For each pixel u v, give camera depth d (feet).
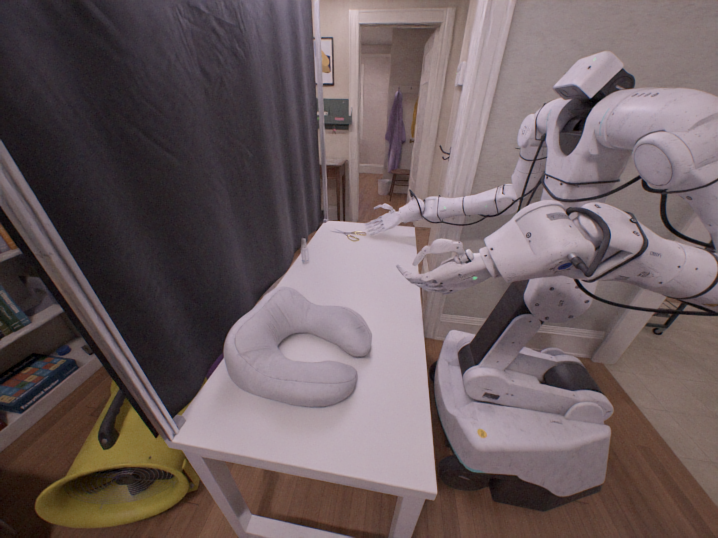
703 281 1.204
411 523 1.793
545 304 2.417
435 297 5.173
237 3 1.988
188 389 1.829
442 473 3.292
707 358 5.404
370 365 2.161
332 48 8.663
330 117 9.522
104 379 4.724
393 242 4.207
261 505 3.264
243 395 1.914
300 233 3.880
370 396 1.926
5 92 0.875
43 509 2.486
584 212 1.196
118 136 1.267
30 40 0.936
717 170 1.224
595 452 2.941
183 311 1.779
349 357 2.227
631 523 3.186
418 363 2.188
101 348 1.222
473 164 3.879
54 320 4.868
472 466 2.915
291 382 1.750
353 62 8.773
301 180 3.728
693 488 3.499
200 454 1.754
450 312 5.372
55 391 4.260
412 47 12.485
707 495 3.437
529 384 3.043
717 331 6.097
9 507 3.203
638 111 1.424
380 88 18.089
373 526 3.119
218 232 2.012
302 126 3.586
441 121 9.301
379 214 12.590
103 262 1.221
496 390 3.088
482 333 3.189
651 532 3.120
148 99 1.367
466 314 5.339
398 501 1.844
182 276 1.739
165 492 3.097
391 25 8.299
